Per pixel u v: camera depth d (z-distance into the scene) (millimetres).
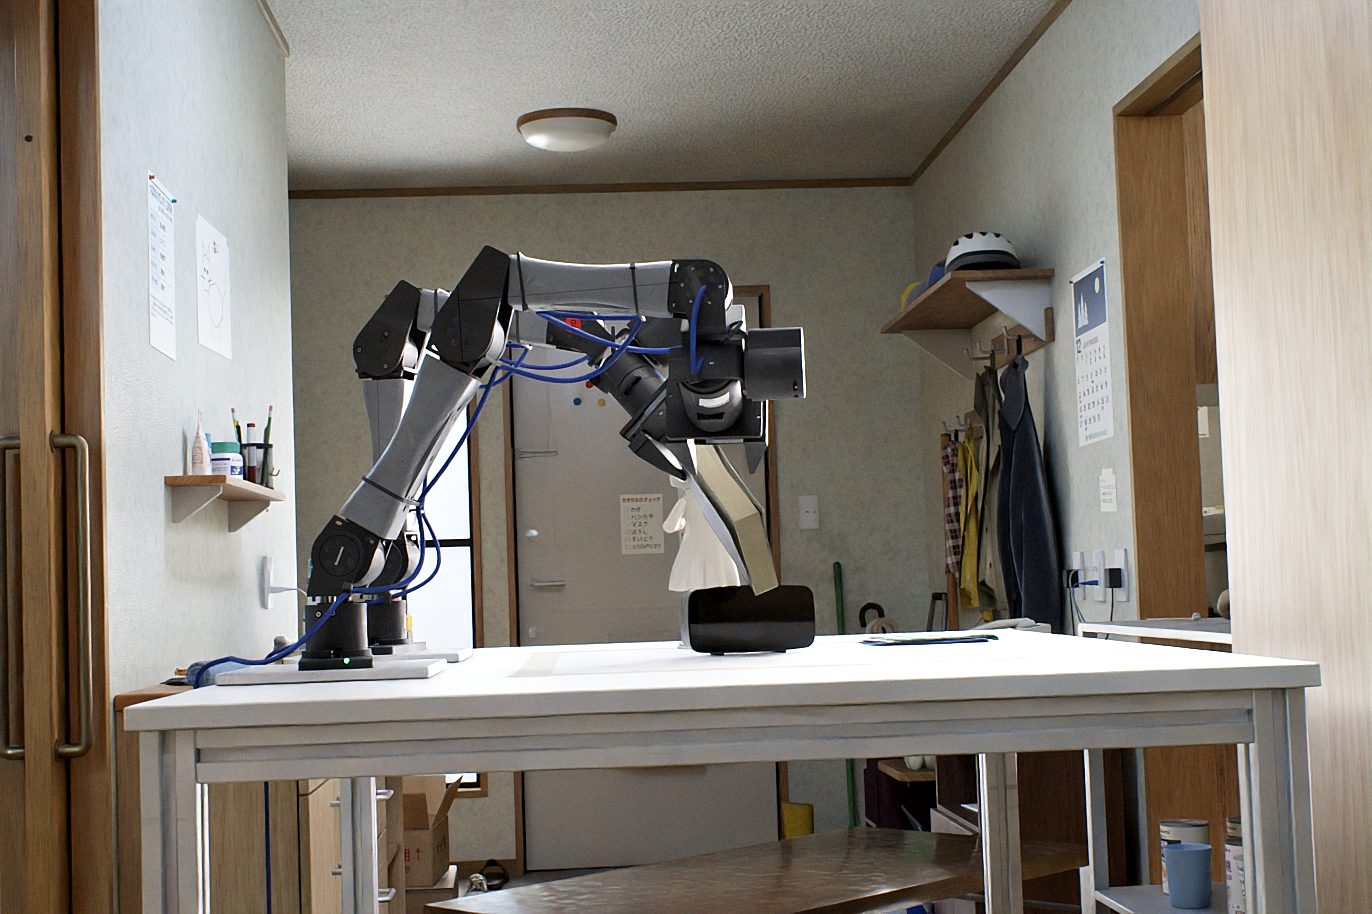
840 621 6686
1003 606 5268
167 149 3395
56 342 2784
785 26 4923
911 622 6755
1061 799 4301
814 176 6773
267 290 4521
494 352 2021
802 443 6770
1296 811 1636
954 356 5940
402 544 2396
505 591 6674
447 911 3304
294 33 4836
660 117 5839
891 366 6806
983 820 2844
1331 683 1858
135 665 3019
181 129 3530
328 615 1961
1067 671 1640
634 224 6781
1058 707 1633
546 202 6766
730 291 1996
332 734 1606
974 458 5679
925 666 1817
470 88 5425
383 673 1916
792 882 3457
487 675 1946
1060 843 3833
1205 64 2160
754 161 6497
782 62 5265
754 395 1976
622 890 3433
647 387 2331
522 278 1989
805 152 6387
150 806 1597
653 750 1617
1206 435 6145
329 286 6701
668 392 2079
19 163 2734
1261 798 1636
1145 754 4241
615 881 3540
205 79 3792
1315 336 1871
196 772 1601
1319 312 1859
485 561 6676
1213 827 4232
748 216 6808
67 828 2762
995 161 5554
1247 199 2043
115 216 2977
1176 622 2972
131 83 3120
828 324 6802
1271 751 1639
